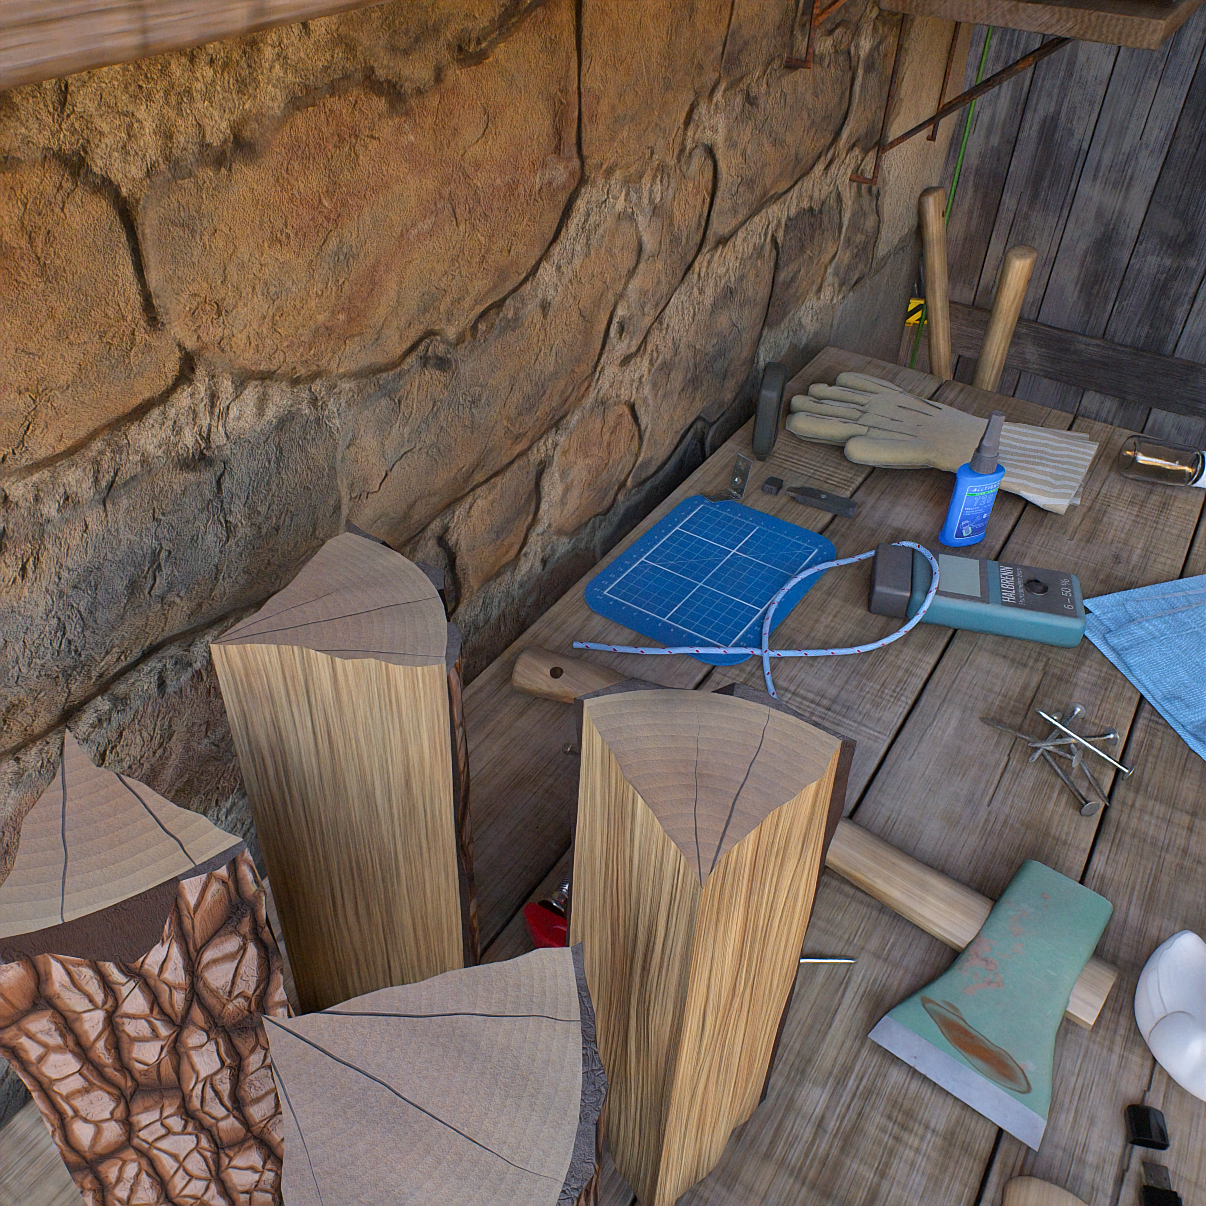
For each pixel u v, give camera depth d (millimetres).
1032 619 743
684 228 802
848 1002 538
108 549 450
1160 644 744
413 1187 240
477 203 570
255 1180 401
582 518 842
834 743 347
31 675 438
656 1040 370
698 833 316
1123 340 2289
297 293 486
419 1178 241
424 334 589
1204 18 1936
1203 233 2110
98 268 410
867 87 1048
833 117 974
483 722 678
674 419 914
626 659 728
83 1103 332
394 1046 264
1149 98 2041
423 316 575
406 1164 243
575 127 637
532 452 752
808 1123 490
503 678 709
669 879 324
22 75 133
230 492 506
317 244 487
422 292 563
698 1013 363
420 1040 266
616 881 370
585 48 625
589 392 794
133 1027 323
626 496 897
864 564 821
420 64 512
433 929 461
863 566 819
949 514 830
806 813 345
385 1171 242
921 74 1151
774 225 990
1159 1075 514
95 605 452
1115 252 2209
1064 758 672
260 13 158
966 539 840
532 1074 262
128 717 512
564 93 606
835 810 371
